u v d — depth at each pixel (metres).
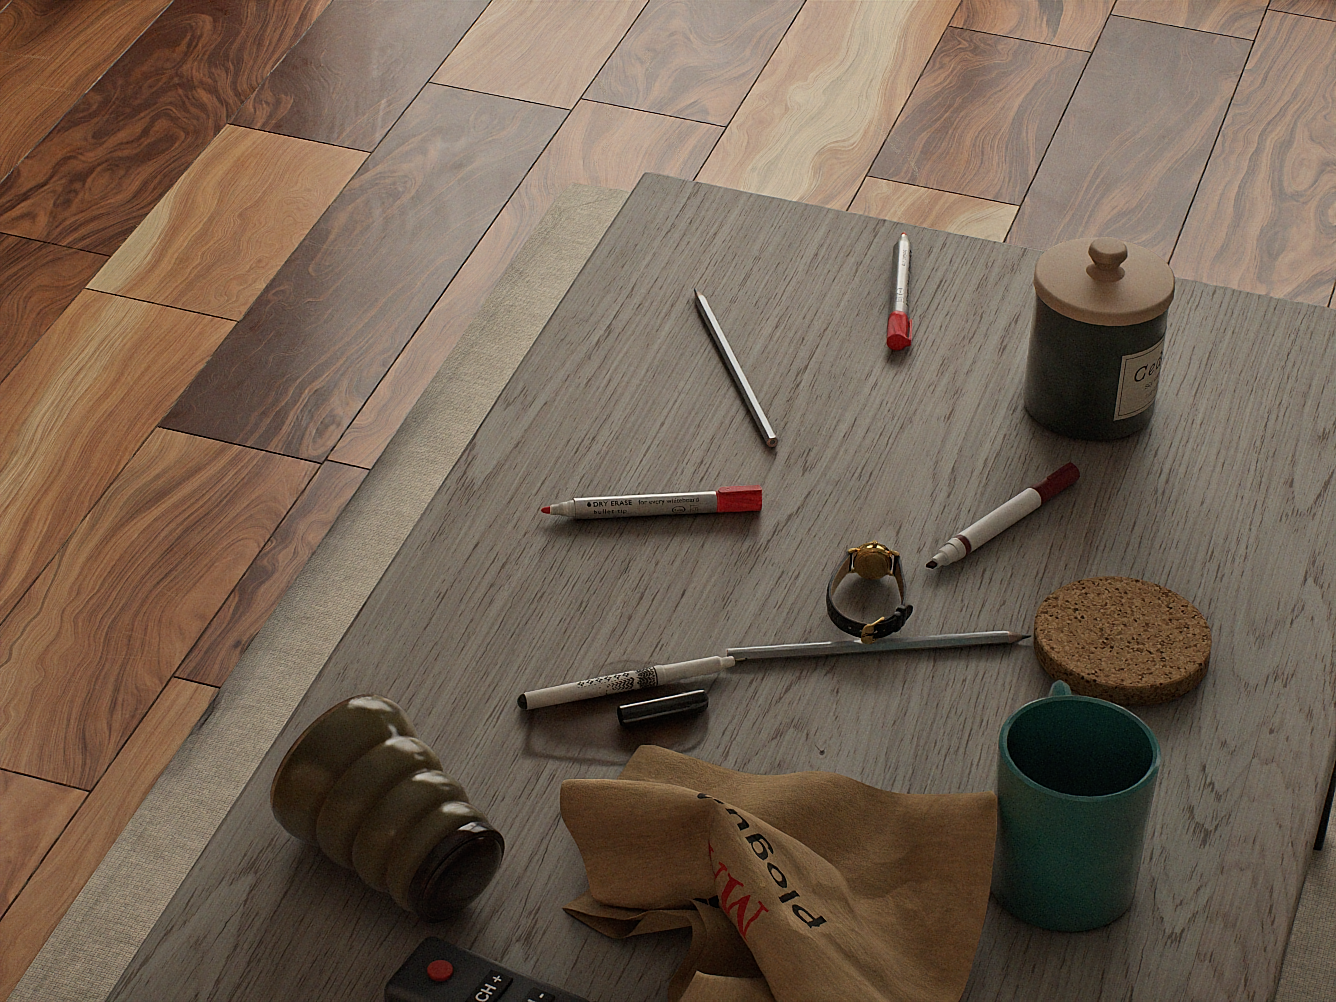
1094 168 3.180
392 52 3.315
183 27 3.341
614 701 1.847
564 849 1.750
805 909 1.655
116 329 2.909
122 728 2.487
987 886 1.685
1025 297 2.188
